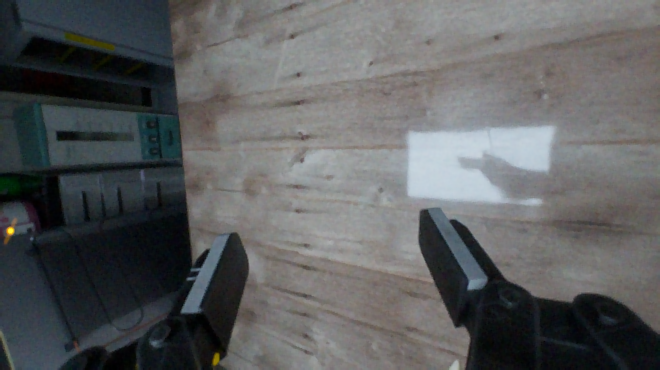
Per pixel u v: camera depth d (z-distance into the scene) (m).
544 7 0.400
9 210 1.334
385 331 0.606
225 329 0.090
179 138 2.084
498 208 0.463
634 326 0.059
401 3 0.499
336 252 0.645
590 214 0.404
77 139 1.868
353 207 0.606
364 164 0.579
